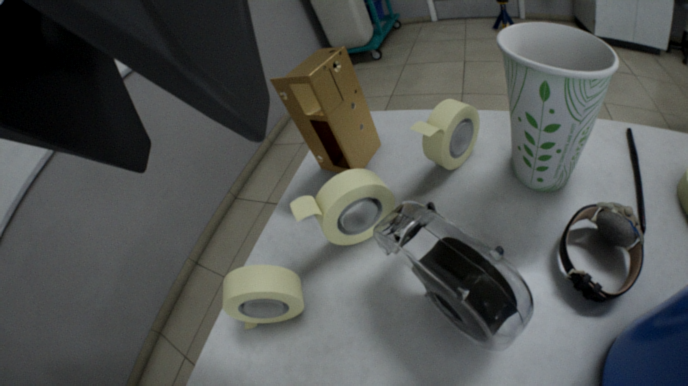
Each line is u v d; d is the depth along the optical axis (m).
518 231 0.168
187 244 1.310
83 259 0.798
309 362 0.162
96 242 0.860
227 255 1.313
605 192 0.152
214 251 1.366
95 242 0.855
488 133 0.234
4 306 0.416
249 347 0.182
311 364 0.161
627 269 0.113
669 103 0.817
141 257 1.067
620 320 0.099
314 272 0.208
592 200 0.154
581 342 0.105
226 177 1.524
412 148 0.256
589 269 0.129
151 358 1.032
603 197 0.151
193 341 1.039
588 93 0.099
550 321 0.123
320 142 0.242
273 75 1.763
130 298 0.997
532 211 0.172
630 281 0.098
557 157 0.144
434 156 0.205
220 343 0.190
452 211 0.199
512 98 0.146
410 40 2.239
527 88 0.124
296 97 0.207
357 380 0.145
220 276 1.240
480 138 0.234
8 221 0.484
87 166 0.811
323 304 0.188
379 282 0.185
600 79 0.091
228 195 1.538
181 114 1.213
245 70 0.050
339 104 0.211
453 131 0.192
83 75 0.055
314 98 0.211
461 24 2.200
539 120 0.132
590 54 0.117
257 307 0.181
